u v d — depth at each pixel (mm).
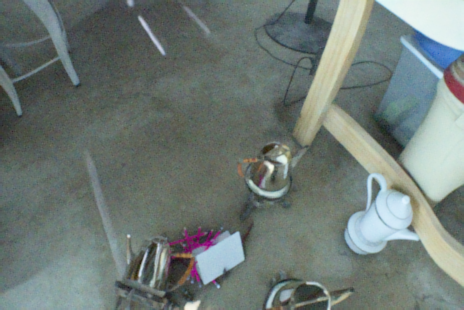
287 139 1163
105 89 1272
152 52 1487
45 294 688
